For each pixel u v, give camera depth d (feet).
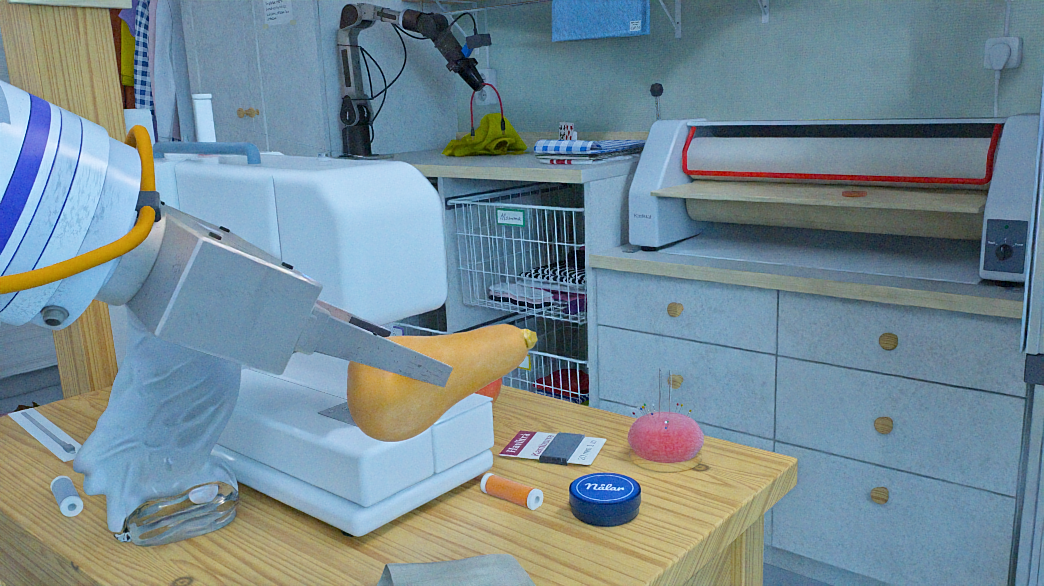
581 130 8.906
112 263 1.231
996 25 6.312
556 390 8.405
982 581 5.295
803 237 6.555
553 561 2.092
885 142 5.789
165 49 10.405
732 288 6.007
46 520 2.411
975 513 5.241
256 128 9.360
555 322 9.114
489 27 9.430
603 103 8.665
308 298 1.371
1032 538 3.364
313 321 1.394
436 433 2.339
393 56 9.162
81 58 3.399
